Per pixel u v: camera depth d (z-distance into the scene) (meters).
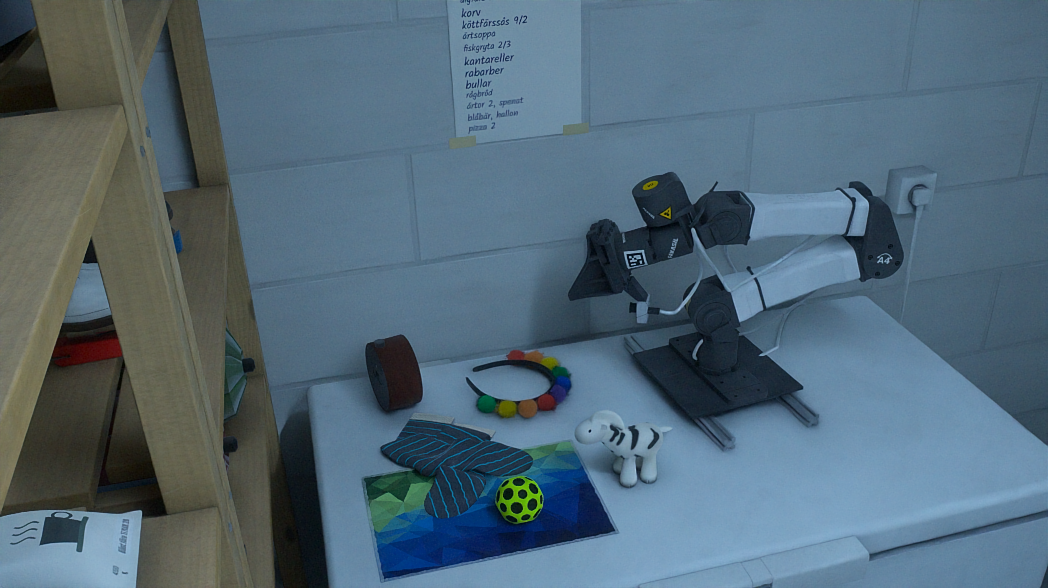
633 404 1.504
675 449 1.400
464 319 1.701
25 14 0.718
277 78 1.429
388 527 1.273
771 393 1.468
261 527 1.267
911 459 1.357
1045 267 1.997
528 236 1.657
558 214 1.652
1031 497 1.296
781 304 1.863
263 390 1.557
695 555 1.208
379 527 1.273
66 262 0.421
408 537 1.254
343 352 1.671
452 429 1.436
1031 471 1.322
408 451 1.395
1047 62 1.760
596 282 1.453
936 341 2.014
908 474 1.329
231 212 1.460
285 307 1.604
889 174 1.782
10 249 0.426
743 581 1.175
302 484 1.777
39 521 0.695
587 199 1.652
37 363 0.356
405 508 1.305
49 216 0.458
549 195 1.631
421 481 1.355
